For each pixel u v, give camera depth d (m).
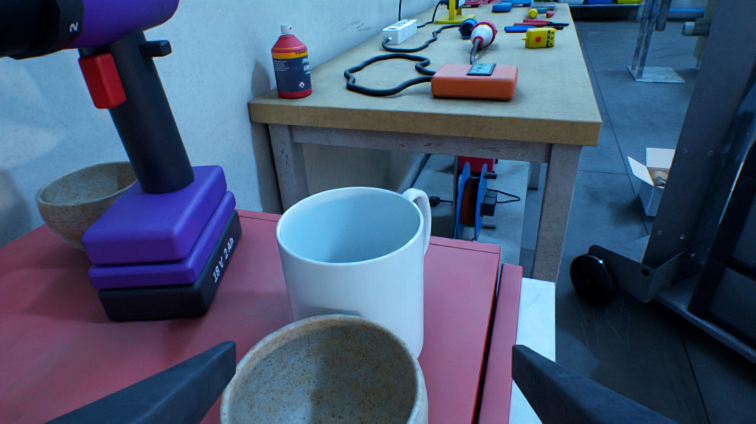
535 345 0.311
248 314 0.324
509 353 0.301
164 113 0.313
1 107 0.438
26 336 0.315
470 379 0.265
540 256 0.808
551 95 0.759
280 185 0.923
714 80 1.164
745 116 1.205
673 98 3.570
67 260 0.396
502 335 0.315
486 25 1.118
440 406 0.250
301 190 0.929
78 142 0.519
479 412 0.264
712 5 3.959
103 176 0.425
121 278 0.301
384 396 0.230
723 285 1.233
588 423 0.086
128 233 0.290
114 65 0.274
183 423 0.098
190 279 0.304
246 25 0.790
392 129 0.750
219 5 0.718
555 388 0.102
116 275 0.300
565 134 0.663
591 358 1.374
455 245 0.387
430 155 2.356
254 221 0.439
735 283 1.202
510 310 0.336
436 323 0.307
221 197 0.374
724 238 1.191
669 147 2.734
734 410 1.196
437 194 1.975
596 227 2.005
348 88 0.855
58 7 0.202
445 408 0.249
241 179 0.830
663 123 3.095
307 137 0.857
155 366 0.285
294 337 0.226
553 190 0.740
